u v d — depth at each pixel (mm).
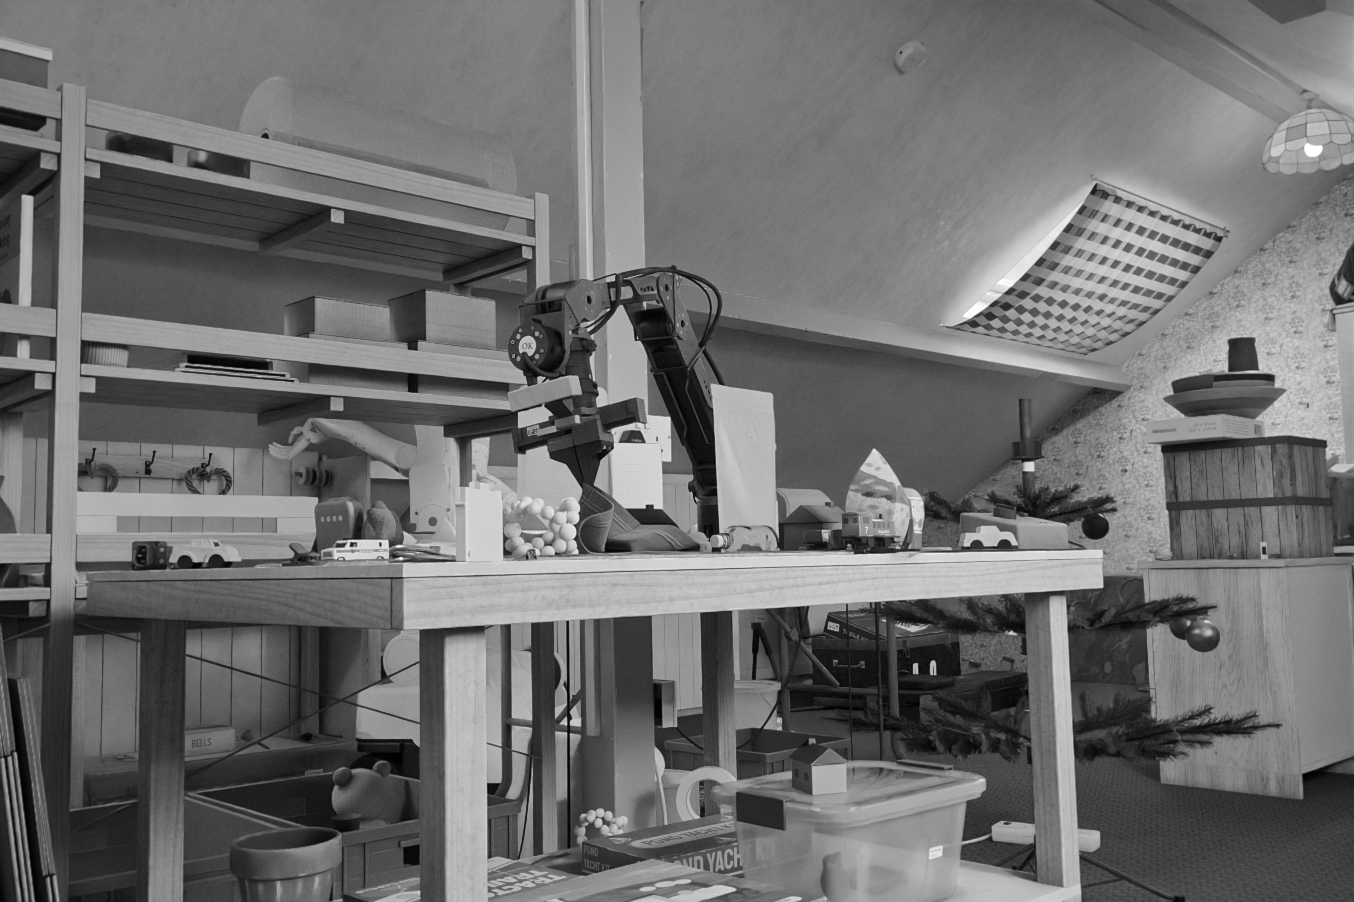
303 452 4569
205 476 4252
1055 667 1807
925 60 4156
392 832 2113
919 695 5189
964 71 4285
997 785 3864
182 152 3274
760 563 1352
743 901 1470
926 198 4830
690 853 1805
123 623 2071
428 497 3712
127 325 1833
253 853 1566
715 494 1995
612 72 2389
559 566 1164
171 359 1961
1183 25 4354
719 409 1699
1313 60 4238
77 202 1796
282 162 2024
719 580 1309
